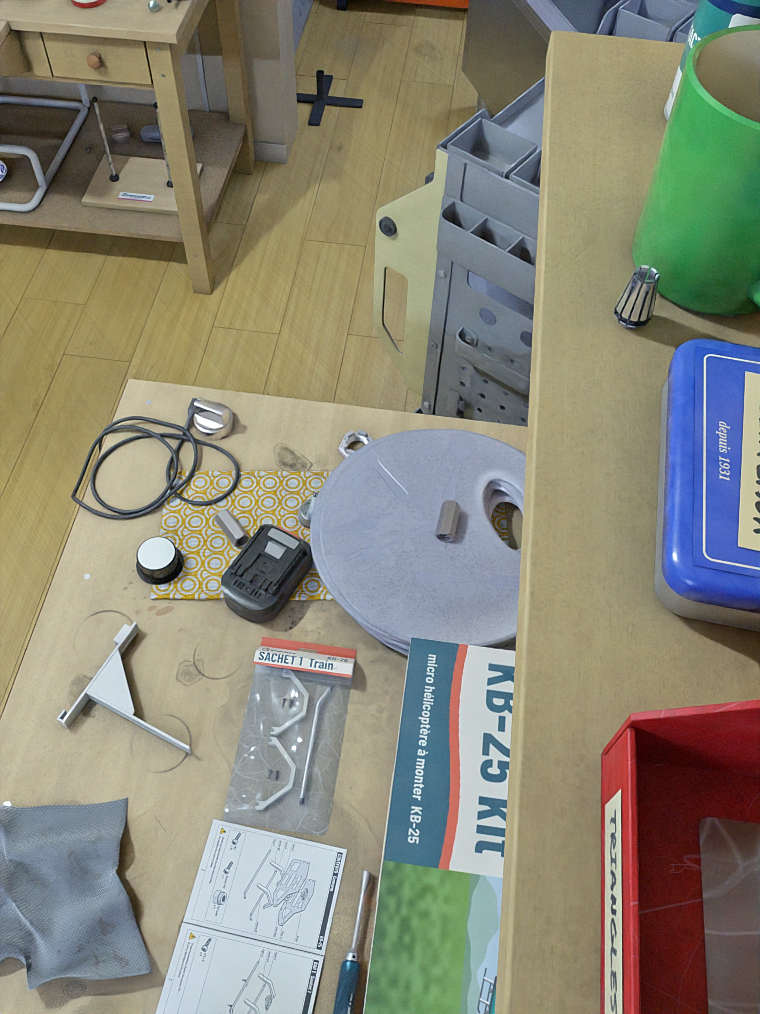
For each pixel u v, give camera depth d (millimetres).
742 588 296
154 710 1024
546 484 353
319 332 2527
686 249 382
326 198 2847
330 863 935
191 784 978
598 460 360
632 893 239
